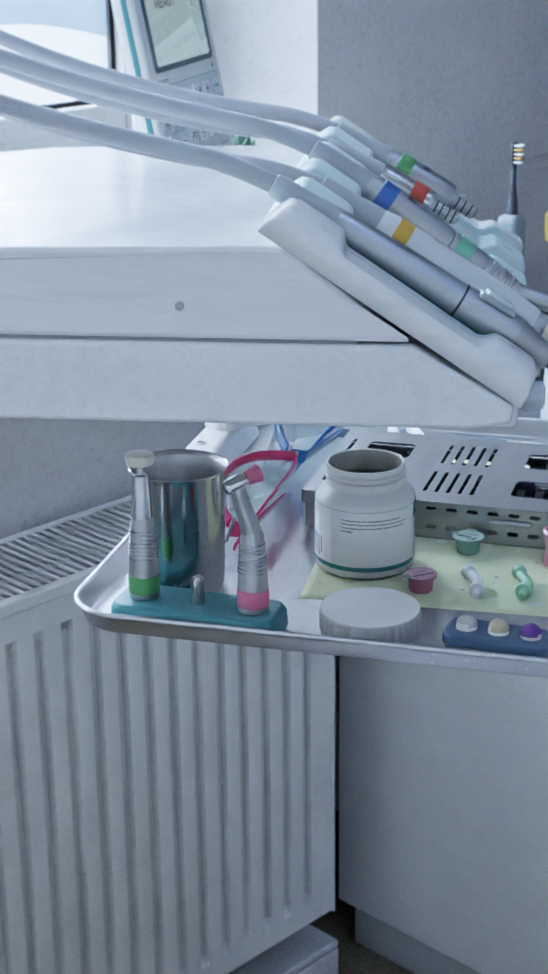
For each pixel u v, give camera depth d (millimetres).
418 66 2081
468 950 2064
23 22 1927
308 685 1932
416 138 2110
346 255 907
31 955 1721
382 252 927
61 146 1976
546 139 2303
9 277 923
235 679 1835
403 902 2125
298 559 1188
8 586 1616
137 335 926
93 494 1862
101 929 1775
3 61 1049
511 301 996
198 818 1856
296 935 2129
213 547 1122
